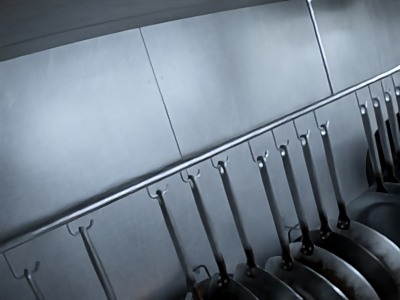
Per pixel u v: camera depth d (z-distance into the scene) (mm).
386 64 1423
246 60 1020
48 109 737
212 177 957
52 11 512
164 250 881
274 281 633
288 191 1107
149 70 861
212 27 959
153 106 867
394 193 989
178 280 902
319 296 662
